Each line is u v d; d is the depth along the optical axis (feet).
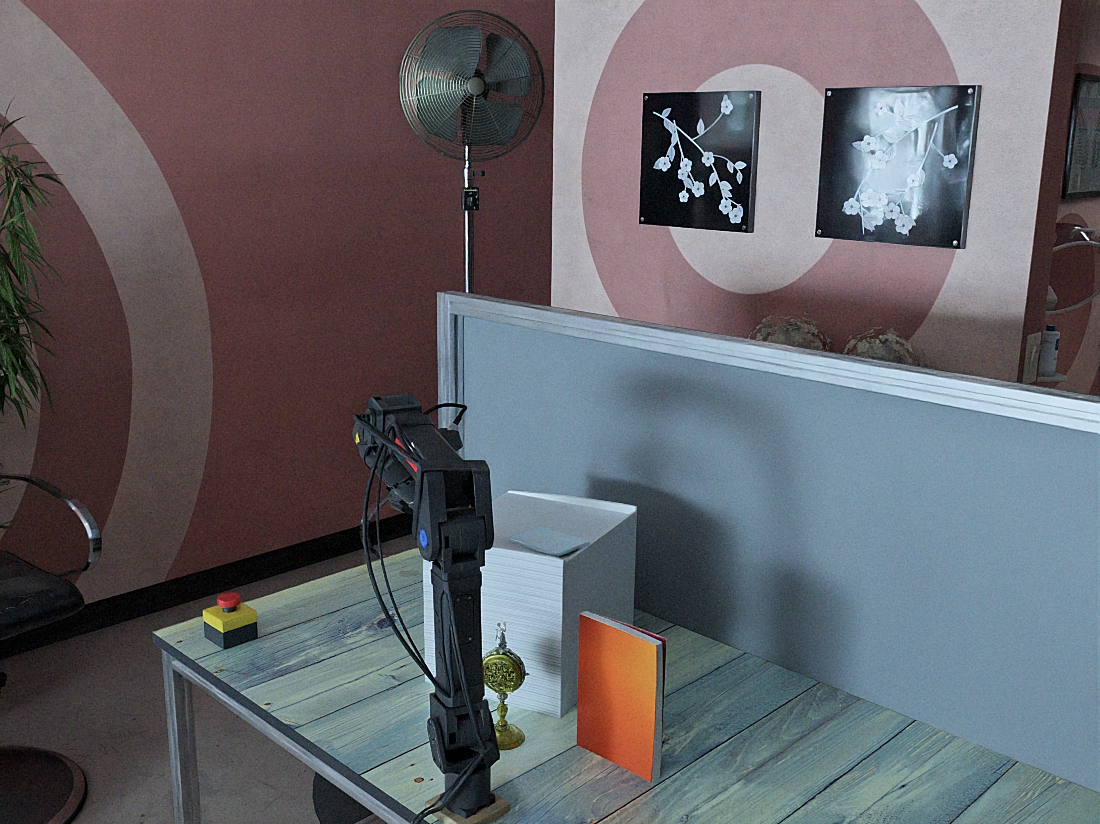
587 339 6.797
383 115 13.992
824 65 8.789
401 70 13.121
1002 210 7.976
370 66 13.725
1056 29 7.522
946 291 8.372
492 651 5.271
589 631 5.141
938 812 4.832
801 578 5.954
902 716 5.632
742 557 6.215
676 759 5.216
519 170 15.824
